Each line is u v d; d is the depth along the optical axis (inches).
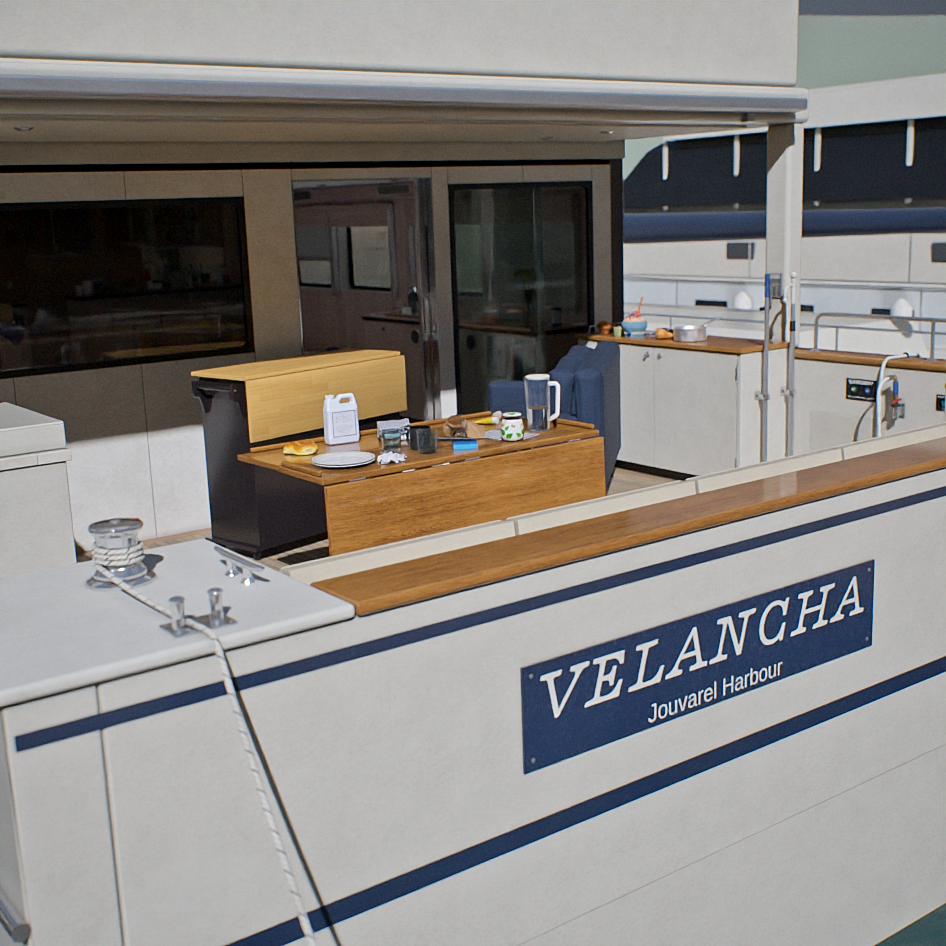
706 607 145.61
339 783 118.35
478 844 129.75
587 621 134.53
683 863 149.96
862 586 162.60
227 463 246.98
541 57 239.36
